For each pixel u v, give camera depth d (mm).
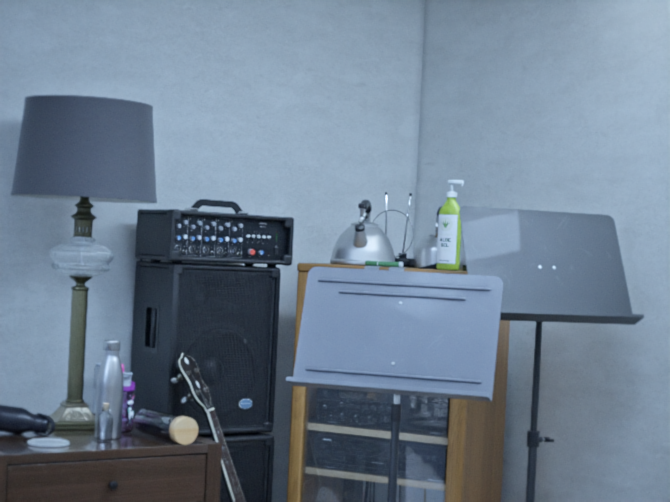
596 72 4026
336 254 4063
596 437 3967
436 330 3231
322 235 4478
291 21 4375
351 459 3958
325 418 4015
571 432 4051
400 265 3915
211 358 3918
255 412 4039
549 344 4143
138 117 3551
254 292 4020
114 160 3484
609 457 3922
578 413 4031
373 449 3934
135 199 3523
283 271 4387
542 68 4217
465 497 3829
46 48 3861
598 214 3757
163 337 3861
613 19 3978
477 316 3216
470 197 4476
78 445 3309
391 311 3277
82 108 3465
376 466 3925
